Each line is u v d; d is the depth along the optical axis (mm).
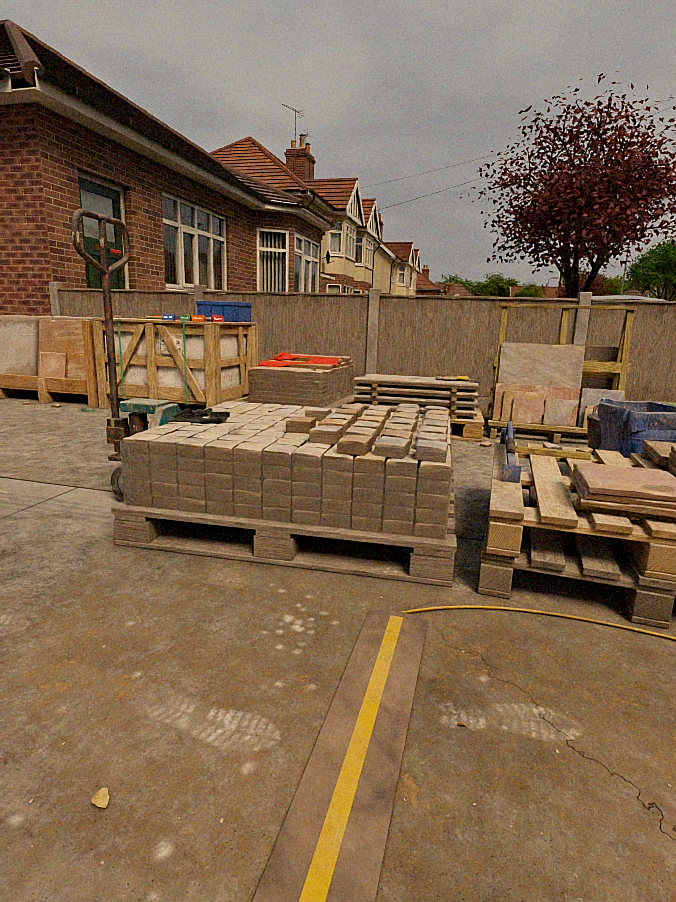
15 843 838
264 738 1063
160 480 1863
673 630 1494
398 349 5105
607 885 805
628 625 1511
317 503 1761
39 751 1014
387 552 1934
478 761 1025
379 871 810
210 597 1586
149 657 1301
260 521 1800
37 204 5869
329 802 911
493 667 1307
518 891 792
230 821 887
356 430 1870
